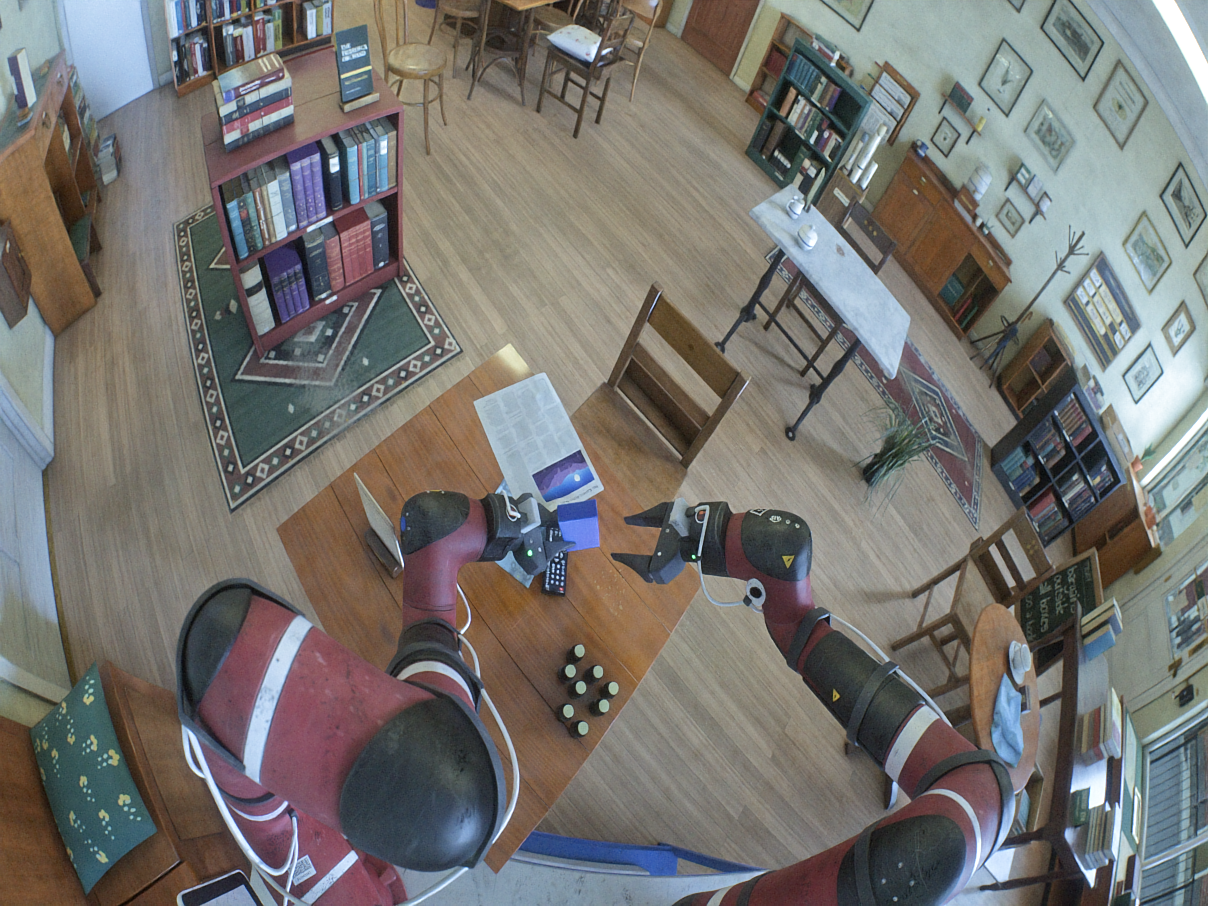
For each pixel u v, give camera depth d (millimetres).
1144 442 2718
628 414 1552
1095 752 904
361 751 197
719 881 716
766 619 652
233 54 2390
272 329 1610
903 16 3670
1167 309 2229
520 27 3207
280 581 1252
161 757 604
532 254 2478
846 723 476
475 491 950
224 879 217
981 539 1798
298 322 1719
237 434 1418
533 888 631
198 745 156
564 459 1063
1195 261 1796
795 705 1637
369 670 243
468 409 1043
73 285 1120
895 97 4050
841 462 2470
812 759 1521
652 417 1597
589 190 2970
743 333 2741
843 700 489
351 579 760
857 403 2812
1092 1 1996
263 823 295
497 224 2512
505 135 3012
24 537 594
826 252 2139
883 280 3991
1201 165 1460
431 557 590
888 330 1993
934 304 4240
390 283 2054
